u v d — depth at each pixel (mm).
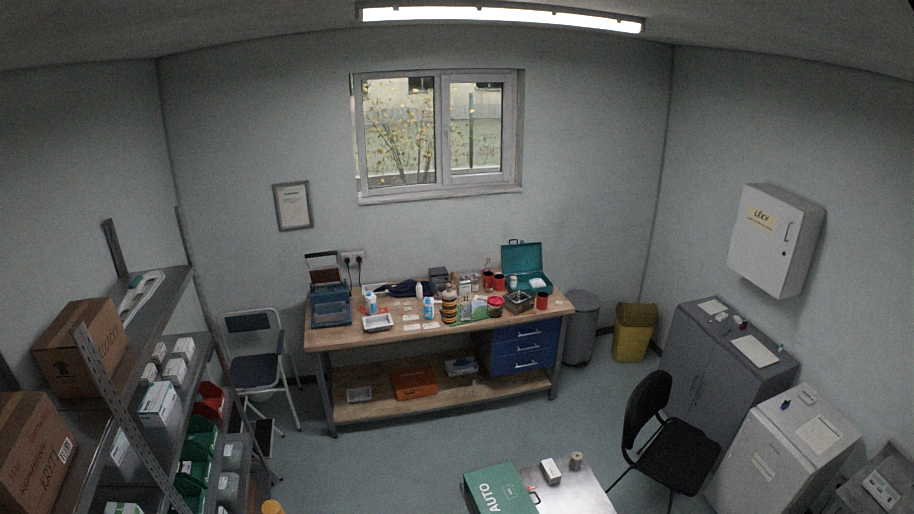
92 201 1562
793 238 1992
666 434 2381
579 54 2878
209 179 2673
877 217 1600
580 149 3217
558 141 3148
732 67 2455
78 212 1441
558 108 3032
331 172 2872
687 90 2961
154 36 1312
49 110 1189
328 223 3025
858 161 1668
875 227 1620
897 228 1480
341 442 3002
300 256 3080
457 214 3226
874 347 1656
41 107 1133
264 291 3128
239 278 3034
